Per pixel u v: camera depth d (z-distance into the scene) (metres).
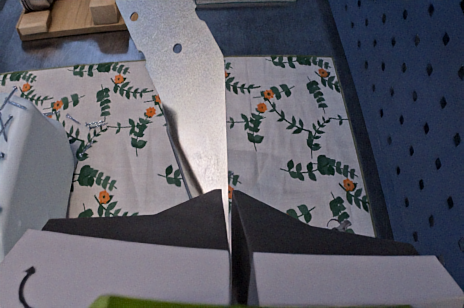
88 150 0.487
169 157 0.487
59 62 0.566
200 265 0.052
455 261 0.296
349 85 0.564
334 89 0.557
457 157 0.294
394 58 0.407
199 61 0.145
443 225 0.317
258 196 0.465
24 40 0.588
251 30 0.613
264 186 0.472
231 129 0.512
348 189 0.475
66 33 0.592
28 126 0.333
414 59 0.362
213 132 0.140
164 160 0.485
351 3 0.527
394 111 0.415
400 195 0.406
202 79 0.143
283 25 0.623
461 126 0.287
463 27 0.274
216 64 0.144
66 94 0.533
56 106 0.522
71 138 0.495
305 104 0.539
